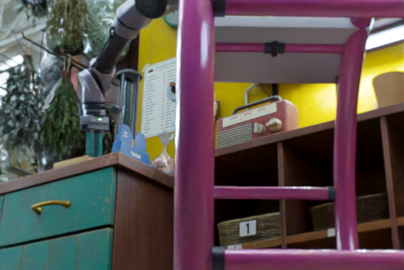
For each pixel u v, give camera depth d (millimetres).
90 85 2165
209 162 887
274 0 963
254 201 2386
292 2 963
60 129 2622
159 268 2032
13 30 9387
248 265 897
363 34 1523
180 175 885
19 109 2767
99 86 2178
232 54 1611
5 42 8372
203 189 881
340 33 1528
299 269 900
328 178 2202
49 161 2840
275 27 1508
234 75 1699
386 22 2174
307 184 2071
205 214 884
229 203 2262
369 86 2301
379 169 2174
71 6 2832
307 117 2393
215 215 2181
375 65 2315
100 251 1893
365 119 1868
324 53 1605
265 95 2521
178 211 888
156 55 2895
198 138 882
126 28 2027
